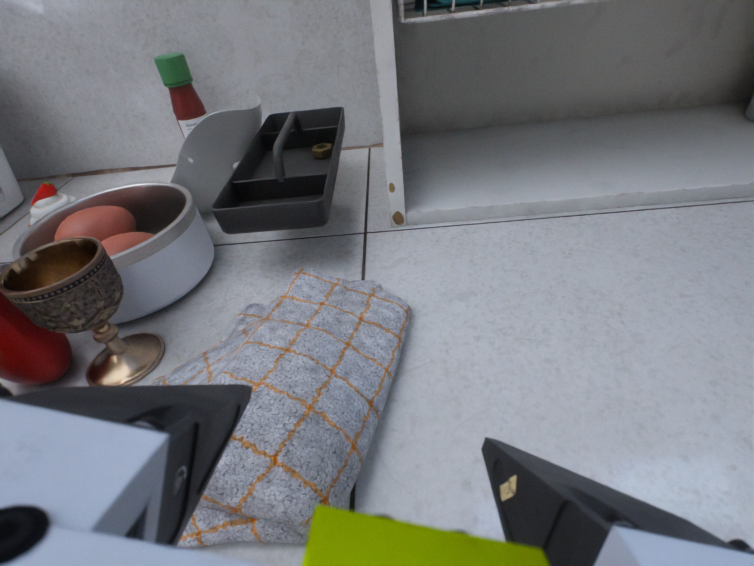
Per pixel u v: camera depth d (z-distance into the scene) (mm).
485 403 297
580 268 399
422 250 447
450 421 289
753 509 229
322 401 247
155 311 402
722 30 566
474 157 570
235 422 122
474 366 323
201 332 383
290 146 536
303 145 535
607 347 324
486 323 356
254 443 218
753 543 218
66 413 68
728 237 412
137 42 585
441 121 647
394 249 454
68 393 83
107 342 341
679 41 574
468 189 503
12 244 550
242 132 504
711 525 226
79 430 65
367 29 574
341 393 261
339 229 496
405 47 580
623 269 391
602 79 607
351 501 255
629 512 89
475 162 558
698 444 260
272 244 486
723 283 364
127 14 563
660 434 267
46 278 320
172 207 475
